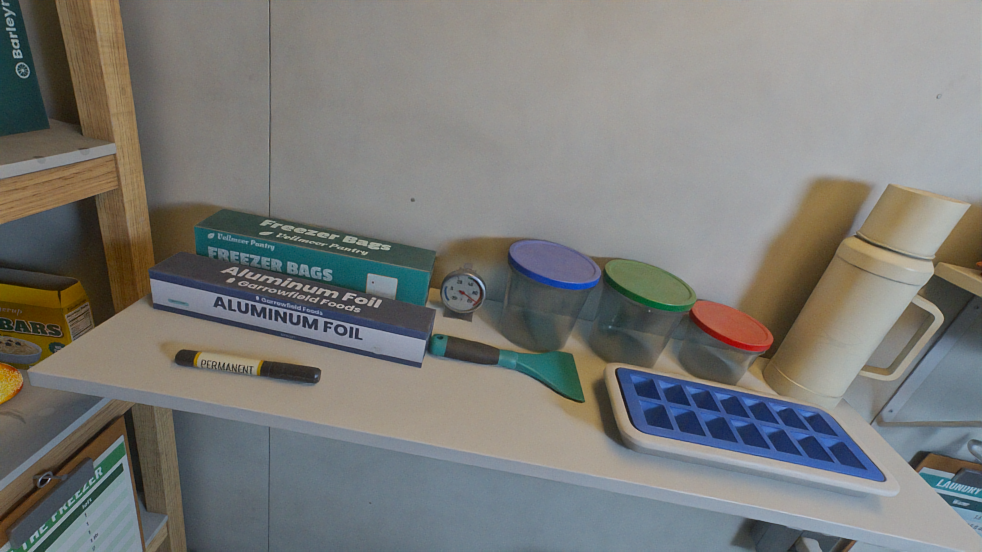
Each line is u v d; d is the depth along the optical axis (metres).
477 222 0.649
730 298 0.686
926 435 0.783
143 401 0.420
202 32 0.557
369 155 0.614
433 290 0.688
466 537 0.951
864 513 0.474
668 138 0.589
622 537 0.931
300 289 0.520
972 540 0.476
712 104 0.569
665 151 0.596
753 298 0.684
